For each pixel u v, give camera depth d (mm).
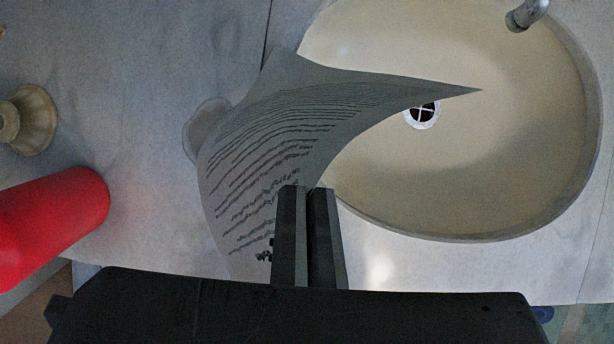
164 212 425
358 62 568
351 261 446
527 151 571
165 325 67
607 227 467
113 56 397
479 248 455
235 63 407
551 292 474
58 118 402
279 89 387
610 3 422
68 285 1286
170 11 395
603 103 441
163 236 429
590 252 471
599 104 444
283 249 106
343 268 101
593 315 1452
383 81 325
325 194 135
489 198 564
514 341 69
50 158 408
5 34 382
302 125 194
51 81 395
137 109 407
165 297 73
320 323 72
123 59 398
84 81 399
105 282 74
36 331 1305
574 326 1444
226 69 408
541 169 543
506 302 78
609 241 471
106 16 390
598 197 459
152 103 408
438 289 459
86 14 388
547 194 508
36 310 1293
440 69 582
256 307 73
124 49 397
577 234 464
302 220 120
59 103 400
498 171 588
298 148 172
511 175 574
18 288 731
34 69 391
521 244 459
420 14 531
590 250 470
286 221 118
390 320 73
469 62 577
